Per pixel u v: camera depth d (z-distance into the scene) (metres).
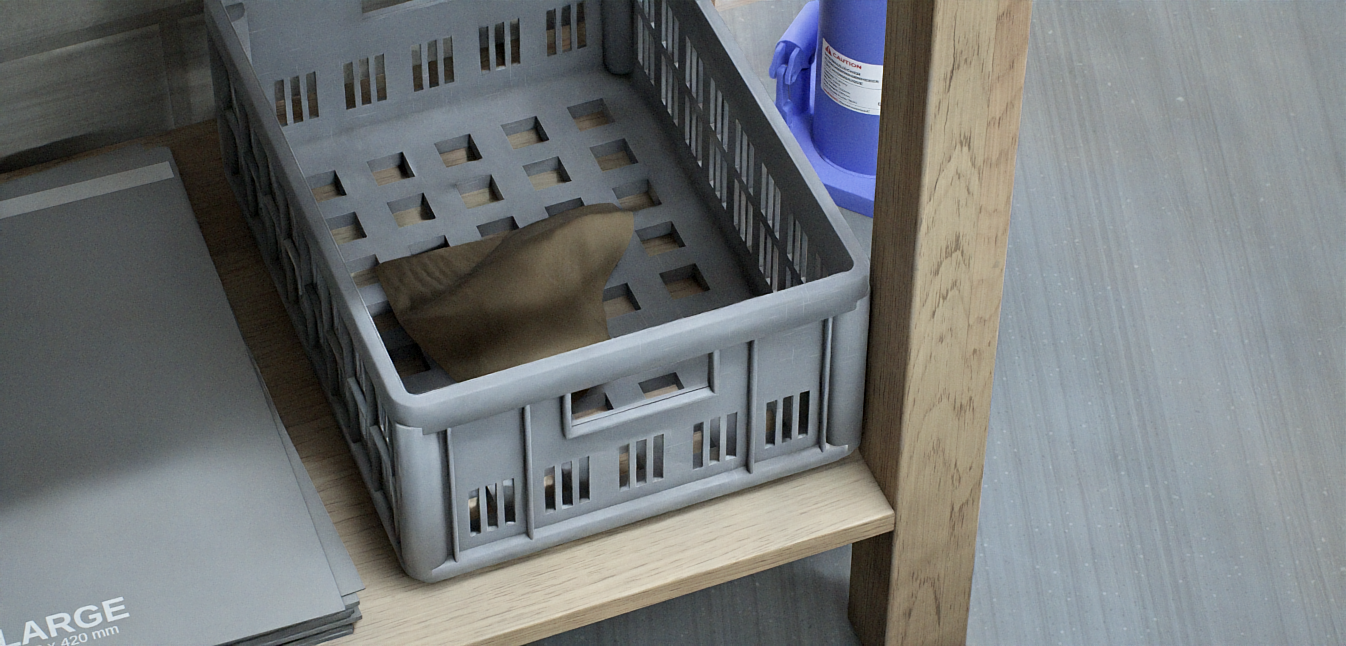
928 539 2.246
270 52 2.346
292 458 2.204
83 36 2.428
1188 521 2.435
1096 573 2.404
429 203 2.381
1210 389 2.518
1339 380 2.525
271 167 2.263
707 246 2.356
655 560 2.189
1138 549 2.418
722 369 2.136
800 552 2.207
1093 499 2.448
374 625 2.153
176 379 2.246
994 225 2.055
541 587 2.173
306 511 2.173
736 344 2.113
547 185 2.411
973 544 2.269
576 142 2.422
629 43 2.443
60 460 2.199
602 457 2.150
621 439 2.145
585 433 2.117
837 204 2.638
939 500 2.222
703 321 2.092
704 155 2.358
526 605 2.164
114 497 2.179
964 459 2.202
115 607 2.121
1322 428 2.494
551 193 2.388
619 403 2.260
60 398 2.234
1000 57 1.957
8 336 2.270
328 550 2.154
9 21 2.394
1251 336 2.554
